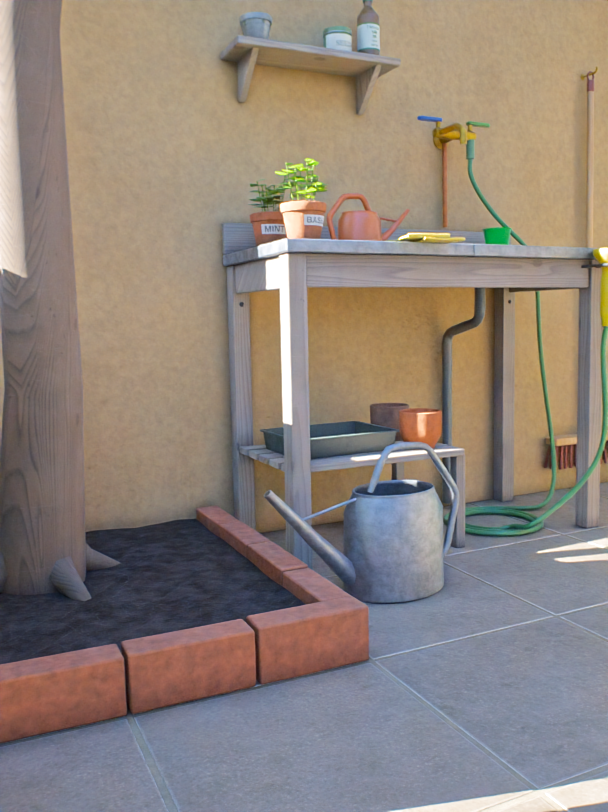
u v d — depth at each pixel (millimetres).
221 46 2099
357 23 2189
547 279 2100
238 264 2085
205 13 2072
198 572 1712
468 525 2259
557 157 2627
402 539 1673
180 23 2046
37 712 1156
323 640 1357
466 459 2571
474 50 2447
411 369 2448
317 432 2175
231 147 2136
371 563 1677
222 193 2136
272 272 1868
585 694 1254
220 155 2125
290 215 1862
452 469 2069
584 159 2679
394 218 2375
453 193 2459
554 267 2107
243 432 2164
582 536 2158
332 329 2317
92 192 1989
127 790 1020
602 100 2692
